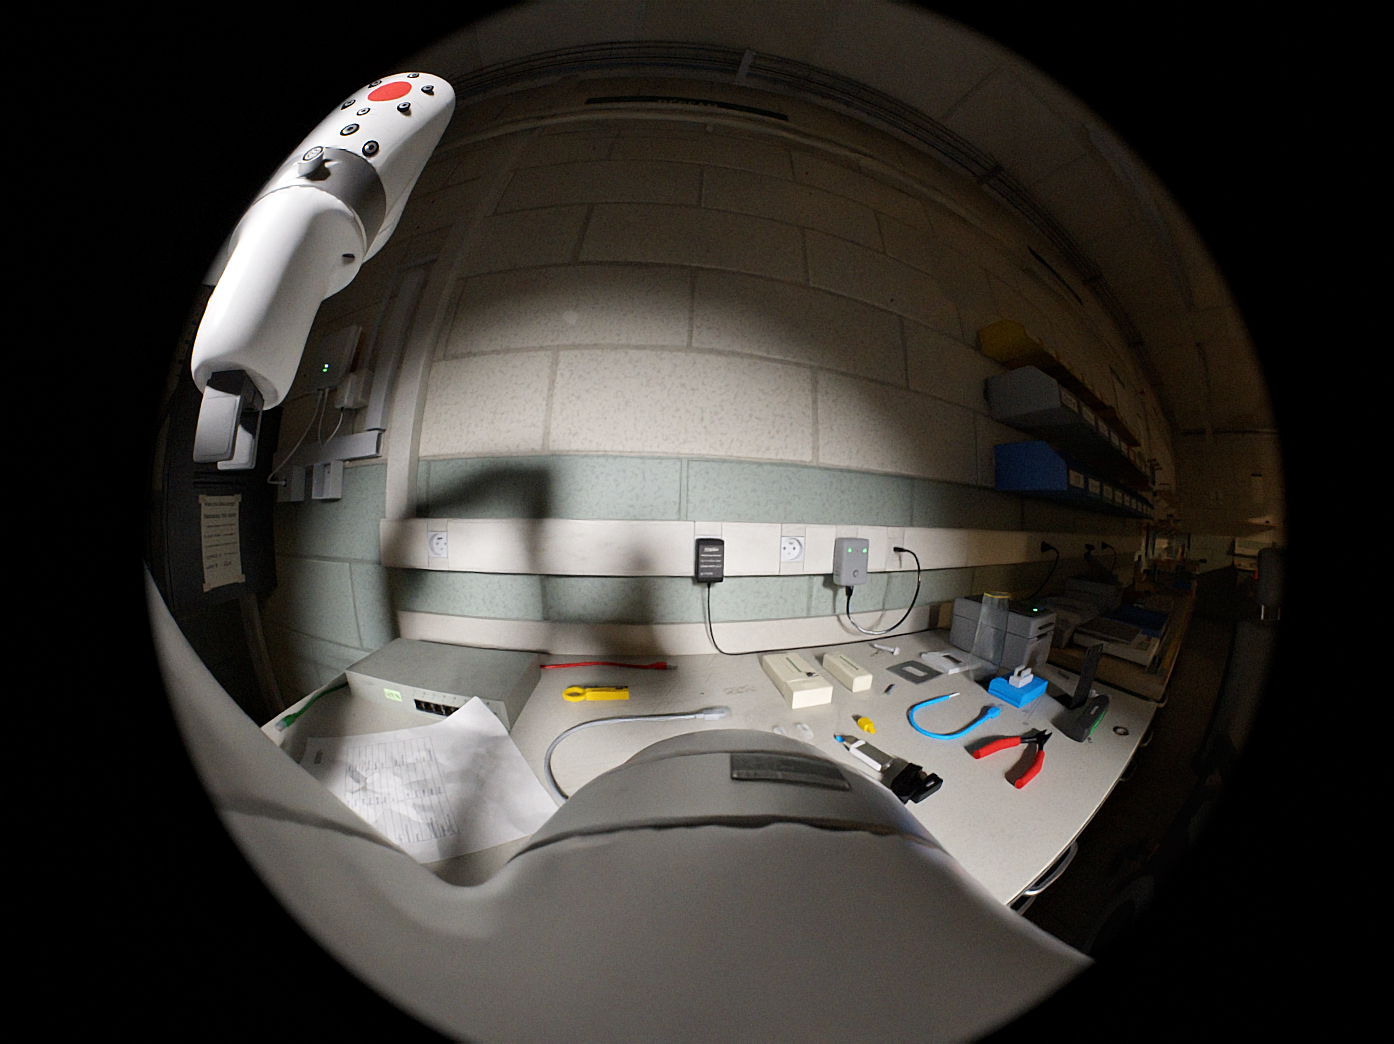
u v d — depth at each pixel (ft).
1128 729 0.587
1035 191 1.894
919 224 2.281
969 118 1.212
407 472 1.583
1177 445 5.977
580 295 1.818
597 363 1.886
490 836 0.561
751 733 0.292
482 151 1.377
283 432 1.292
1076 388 2.315
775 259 2.038
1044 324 2.764
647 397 1.960
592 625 1.922
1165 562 3.927
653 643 1.997
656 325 1.931
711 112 1.649
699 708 1.428
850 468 2.249
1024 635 1.412
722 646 2.078
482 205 1.461
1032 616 1.406
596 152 1.656
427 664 1.199
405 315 1.478
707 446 2.048
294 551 1.424
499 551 1.685
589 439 1.914
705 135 1.809
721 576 1.813
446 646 1.434
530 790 0.790
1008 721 1.037
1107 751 0.563
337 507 1.543
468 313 1.666
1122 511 2.486
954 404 2.419
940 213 2.342
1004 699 1.201
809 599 2.254
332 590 1.555
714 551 1.797
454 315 1.652
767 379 2.090
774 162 1.958
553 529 1.739
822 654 2.046
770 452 2.124
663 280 1.912
